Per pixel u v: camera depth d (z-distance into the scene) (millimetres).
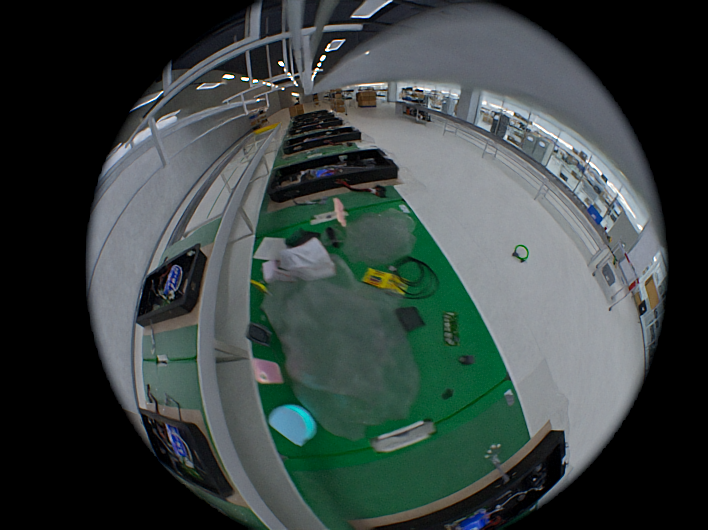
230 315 1406
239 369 1123
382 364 566
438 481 277
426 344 603
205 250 857
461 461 322
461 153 3761
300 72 926
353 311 677
